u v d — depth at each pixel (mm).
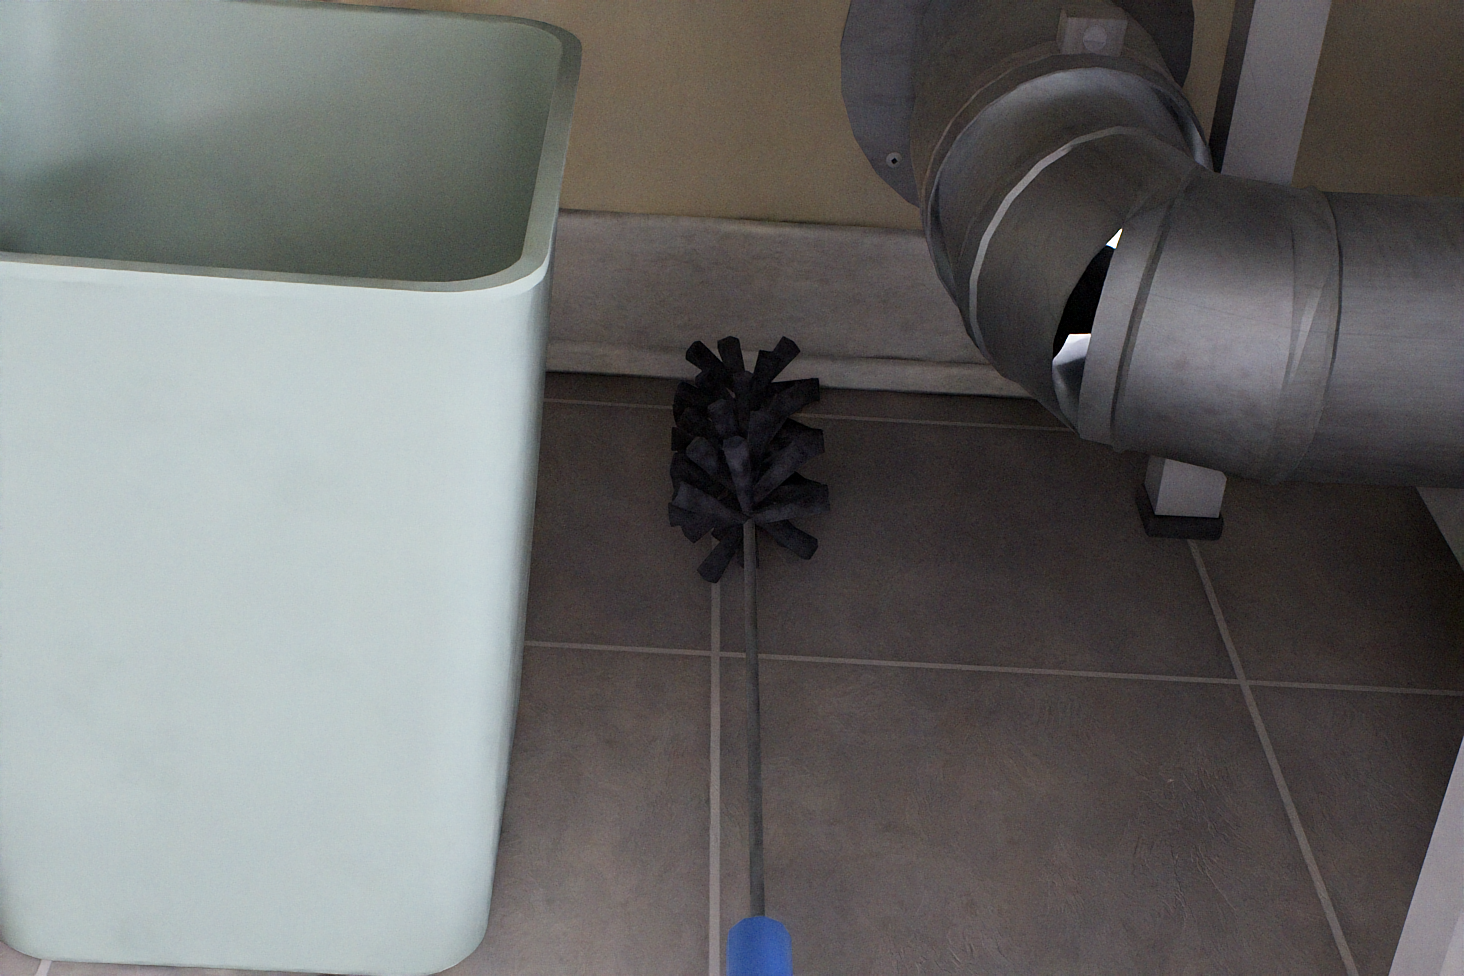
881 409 1051
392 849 642
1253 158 850
